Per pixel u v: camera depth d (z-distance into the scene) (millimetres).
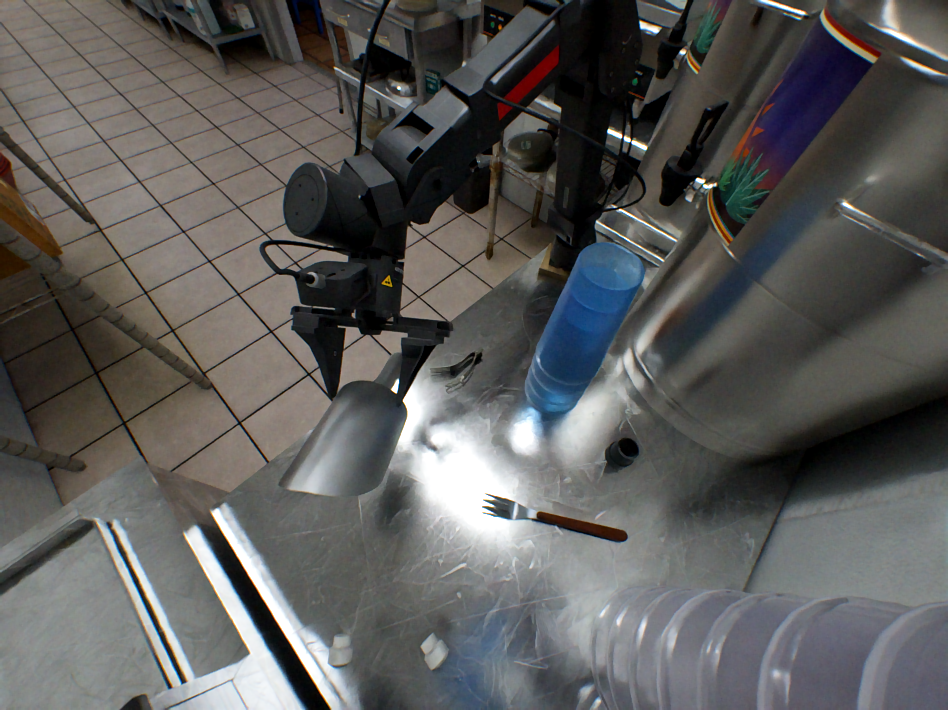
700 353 464
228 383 1503
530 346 643
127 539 398
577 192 543
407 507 493
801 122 299
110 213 2022
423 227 2075
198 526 448
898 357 319
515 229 2104
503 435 553
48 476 1269
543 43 323
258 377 1524
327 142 2500
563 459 538
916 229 258
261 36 3160
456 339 644
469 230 2079
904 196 255
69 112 2566
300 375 1538
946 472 349
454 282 1860
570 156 504
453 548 469
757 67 495
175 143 2415
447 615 431
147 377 1501
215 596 375
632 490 518
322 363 382
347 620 424
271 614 444
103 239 1912
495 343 643
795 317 351
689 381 500
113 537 398
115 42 3223
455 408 573
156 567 385
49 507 1177
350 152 2447
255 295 1757
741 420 477
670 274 495
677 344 494
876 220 239
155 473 453
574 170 515
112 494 421
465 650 415
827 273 313
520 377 608
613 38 350
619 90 411
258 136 2503
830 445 539
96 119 2532
